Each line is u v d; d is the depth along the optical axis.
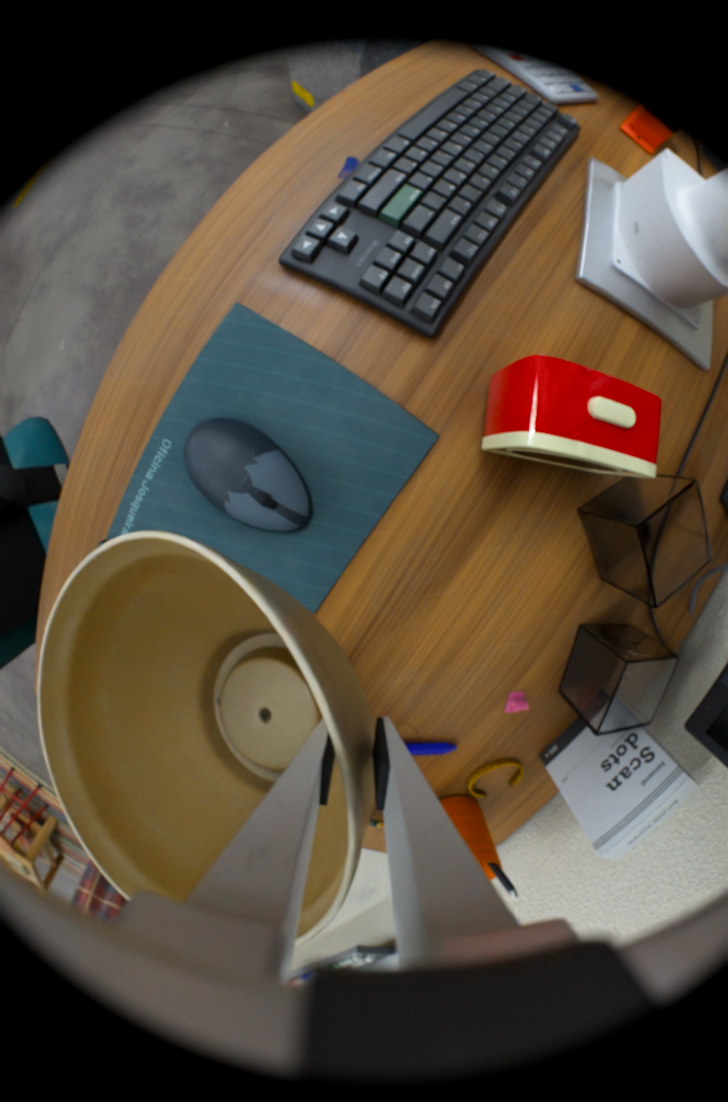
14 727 1.102
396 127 0.165
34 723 1.103
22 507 0.339
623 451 0.183
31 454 0.466
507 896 0.364
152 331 0.207
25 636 0.314
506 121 0.150
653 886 0.217
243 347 0.219
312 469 0.250
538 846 0.386
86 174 0.499
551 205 0.199
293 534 0.262
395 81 0.140
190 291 0.201
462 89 0.134
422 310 0.208
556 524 0.283
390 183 0.173
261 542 0.261
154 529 0.248
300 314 0.219
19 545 0.336
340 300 0.219
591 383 0.170
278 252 0.201
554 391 0.171
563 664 0.326
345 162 0.177
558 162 0.181
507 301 0.228
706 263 0.146
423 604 0.291
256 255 0.200
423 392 0.245
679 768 0.214
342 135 0.166
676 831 0.240
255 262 0.201
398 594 0.286
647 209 0.152
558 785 0.311
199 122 0.518
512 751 0.354
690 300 0.197
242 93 0.486
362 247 0.196
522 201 0.188
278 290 0.211
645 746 0.257
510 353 0.240
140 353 0.210
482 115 0.147
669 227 0.144
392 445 0.251
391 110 0.157
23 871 0.873
